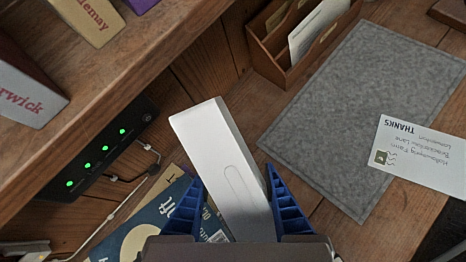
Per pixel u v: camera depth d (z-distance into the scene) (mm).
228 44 484
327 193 454
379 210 431
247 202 166
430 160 443
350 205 438
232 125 186
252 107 559
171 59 154
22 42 162
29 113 119
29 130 130
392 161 452
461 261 1054
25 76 109
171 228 144
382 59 541
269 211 168
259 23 486
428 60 520
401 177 441
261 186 175
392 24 577
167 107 450
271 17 503
